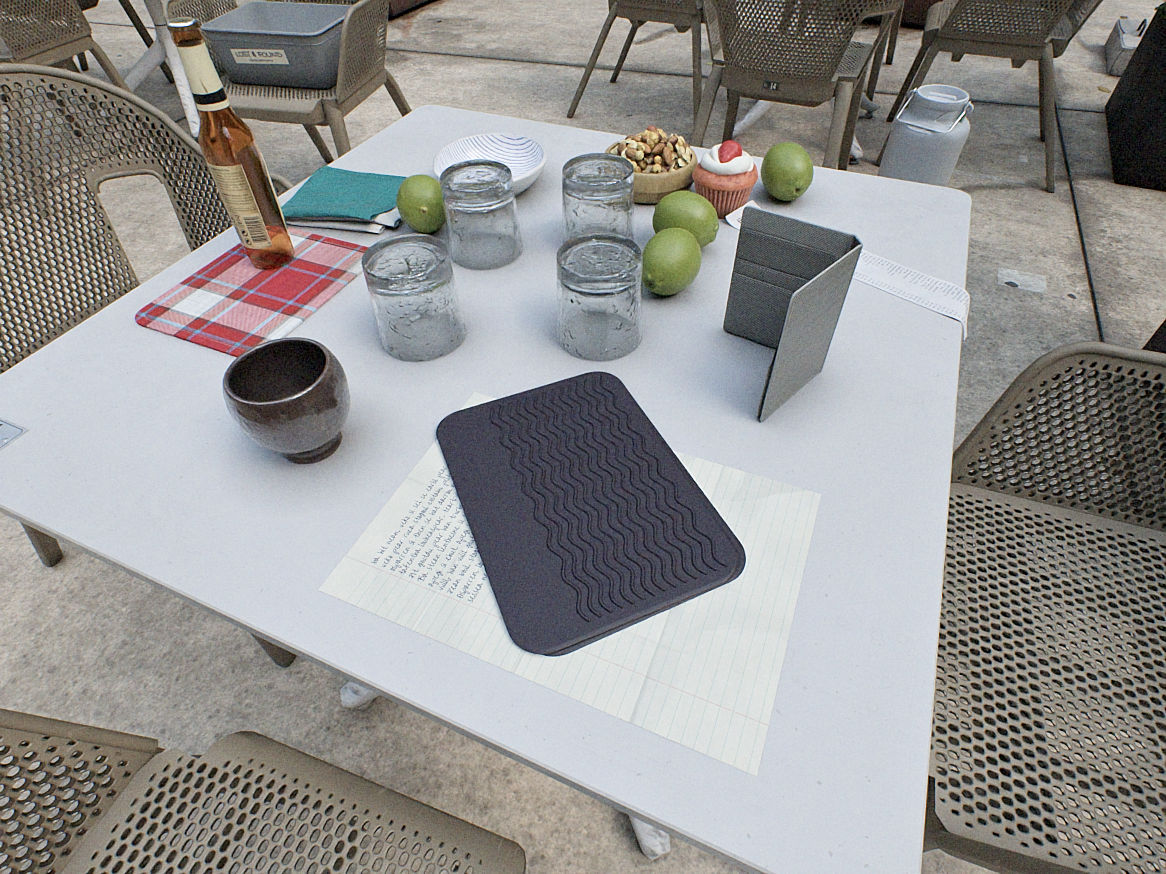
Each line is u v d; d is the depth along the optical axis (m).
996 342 1.749
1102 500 0.813
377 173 0.862
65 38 2.251
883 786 0.350
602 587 0.428
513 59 3.374
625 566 0.438
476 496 0.482
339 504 0.486
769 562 0.446
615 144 0.817
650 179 0.759
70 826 0.580
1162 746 0.634
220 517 0.480
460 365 0.593
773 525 0.467
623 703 0.382
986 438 0.818
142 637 1.206
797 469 0.503
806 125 2.742
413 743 1.070
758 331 0.596
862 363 0.586
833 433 0.528
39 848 0.975
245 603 0.431
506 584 0.432
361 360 0.600
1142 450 0.771
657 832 0.926
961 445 0.834
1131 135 2.334
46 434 0.541
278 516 0.480
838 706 0.379
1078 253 2.039
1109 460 0.782
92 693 1.135
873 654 0.401
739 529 0.465
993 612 0.732
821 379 0.572
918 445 0.517
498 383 0.576
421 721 1.094
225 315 0.646
